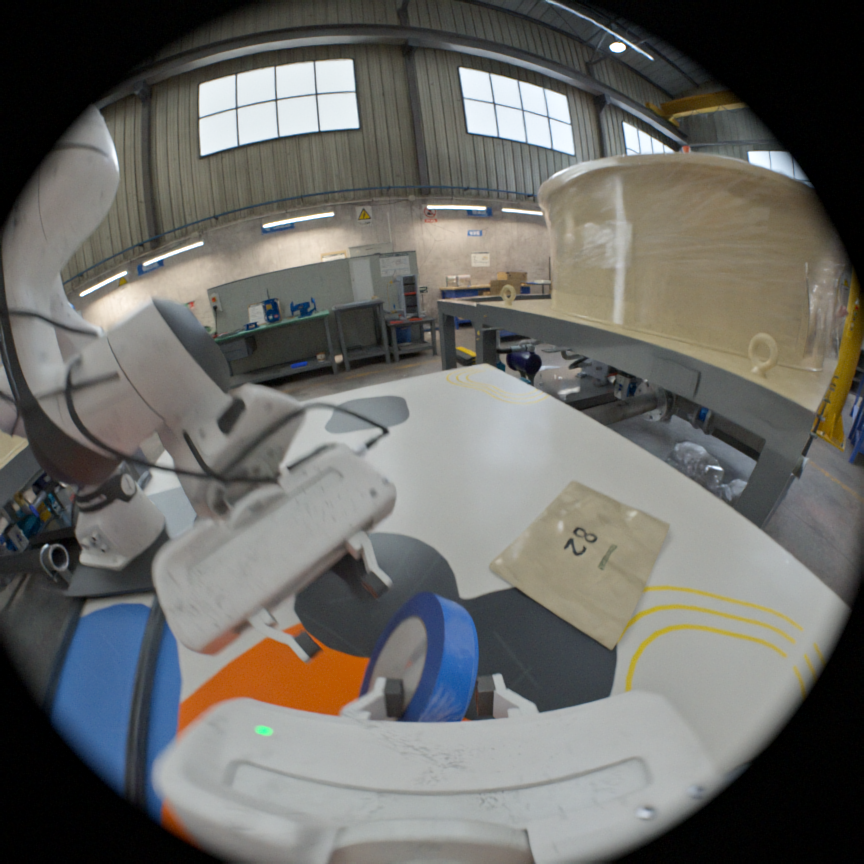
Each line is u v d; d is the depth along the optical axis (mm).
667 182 502
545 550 390
